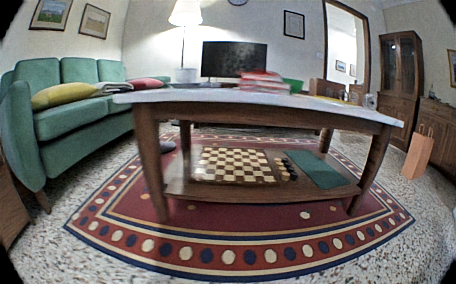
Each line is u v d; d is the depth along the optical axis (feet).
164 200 1.551
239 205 2.027
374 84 5.945
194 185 1.604
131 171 2.554
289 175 1.877
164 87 5.663
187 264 1.143
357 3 4.268
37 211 0.858
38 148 0.940
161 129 5.269
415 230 0.918
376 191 2.106
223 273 1.091
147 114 1.149
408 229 1.025
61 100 1.334
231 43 5.010
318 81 2.104
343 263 1.032
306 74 6.035
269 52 5.759
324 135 2.579
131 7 4.663
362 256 1.023
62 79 2.225
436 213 0.843
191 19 5.117
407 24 2.600
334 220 1.656
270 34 5.471
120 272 0.861
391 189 2.087
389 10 3.414
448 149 1.456
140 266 0.996
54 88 1.166
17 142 0.501
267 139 4.741
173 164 2.005
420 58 2.585
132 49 5.523
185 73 1.307
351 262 1.007
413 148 2.231
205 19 5.230
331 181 1.710
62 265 0.522
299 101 1.011
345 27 9.614
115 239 1.191
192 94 0.997
